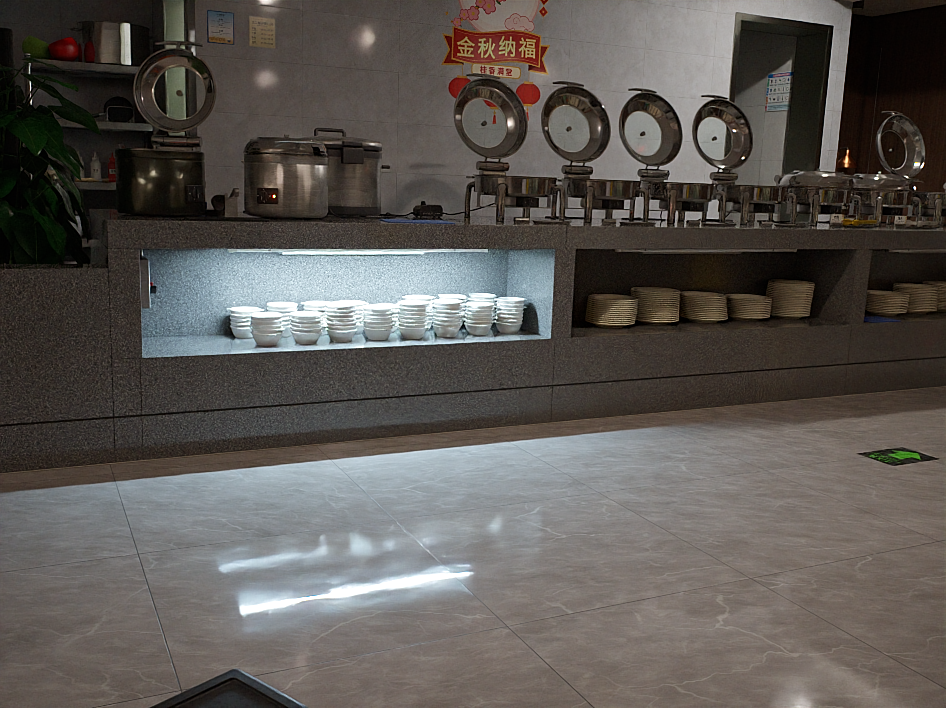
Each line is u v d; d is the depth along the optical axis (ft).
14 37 20.690
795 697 6.853
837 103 23.783
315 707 6.500
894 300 18.007
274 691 4.806
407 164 19.084
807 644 7.661
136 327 11.476
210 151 17.367
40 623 7.546
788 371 16.343
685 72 21.613
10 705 6.391
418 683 6.857
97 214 12.379
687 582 8.777
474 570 8.873
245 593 8.215
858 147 29.750
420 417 13.388
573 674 7.061
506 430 13.881
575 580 8.732
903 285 19.075
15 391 11.014
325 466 11.861
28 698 6.483
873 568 9.264
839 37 23.419
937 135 27.186
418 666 7.095
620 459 12.627
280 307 13.220
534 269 14.438
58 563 8.692
